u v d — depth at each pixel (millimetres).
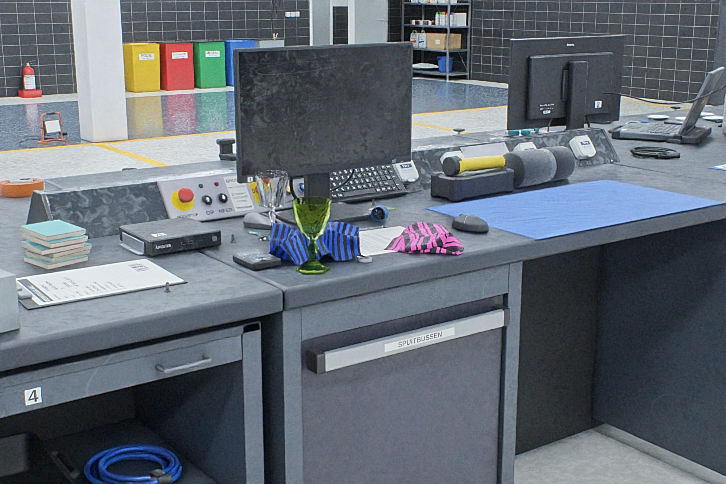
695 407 3362
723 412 3275
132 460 2350
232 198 2695
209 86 16230
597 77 3802
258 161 2499
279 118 2510
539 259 3426
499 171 2974
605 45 3823
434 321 2343
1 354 1739
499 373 2504
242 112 2445
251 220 2560
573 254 3520
